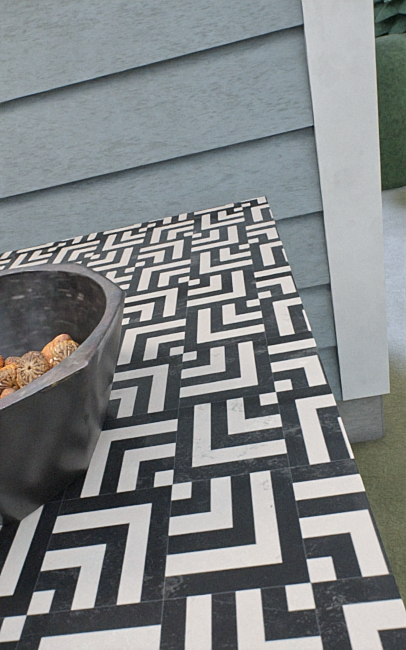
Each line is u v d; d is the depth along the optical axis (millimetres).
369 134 905
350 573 259
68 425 308
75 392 291
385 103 2604
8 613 283
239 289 560
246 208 794
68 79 872
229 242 687
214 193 974
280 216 989
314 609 248
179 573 281
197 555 288
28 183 965
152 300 587
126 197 984
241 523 299
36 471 315
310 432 350
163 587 276
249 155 942
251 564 275
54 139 929
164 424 392
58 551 312
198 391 419
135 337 521
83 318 416
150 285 624
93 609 274
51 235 1022
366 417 1253
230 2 815
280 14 819
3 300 454
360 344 1131
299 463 329
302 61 860
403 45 2622
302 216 1001
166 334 512
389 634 231
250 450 348
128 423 404
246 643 241
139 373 462
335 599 249
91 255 769
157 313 556
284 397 388
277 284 550
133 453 372
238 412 385
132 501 333
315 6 808
